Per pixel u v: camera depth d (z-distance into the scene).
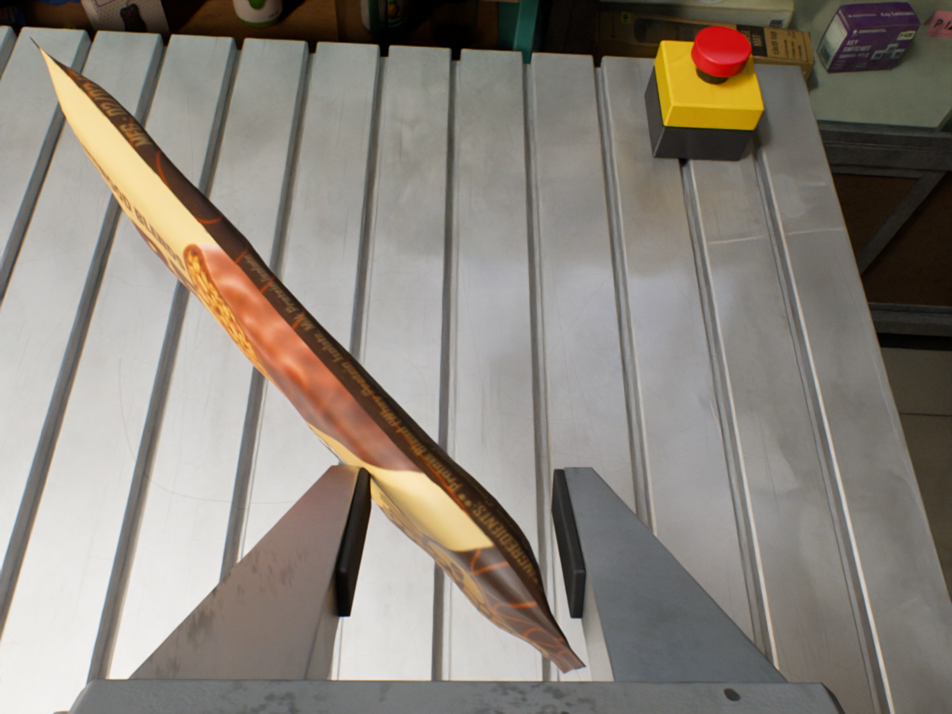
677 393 0.508
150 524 0.448
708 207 0.585
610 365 0.515
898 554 0.464
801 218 0.585
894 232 1.099
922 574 0.459
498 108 0.622
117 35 0.638
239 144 0.589
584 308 0.535
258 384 0.508
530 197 0.596
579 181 0.590
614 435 0.491
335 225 0.558
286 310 0.160
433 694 0.068
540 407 0.511
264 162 0.582
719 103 0.561
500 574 0.137
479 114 0.618
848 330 0.539
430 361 0.509
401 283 0.537
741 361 0.522
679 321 0.534
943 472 1.309
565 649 0.138
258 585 0.119
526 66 0.665
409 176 0.583
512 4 0.809
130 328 0.509
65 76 0.184
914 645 0.439
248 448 0.486
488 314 0.529
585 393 0.504
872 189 1.029
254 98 0.613
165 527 0.448
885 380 0.521
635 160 0.603
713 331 0.543
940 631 0.443
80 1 1.089
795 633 0.439
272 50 0.640
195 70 0.624
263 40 0.645
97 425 0.475
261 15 1.061
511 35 0.798
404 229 0.559
